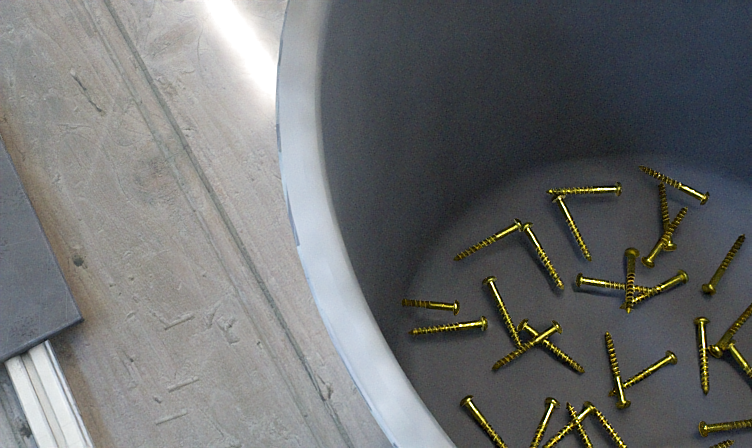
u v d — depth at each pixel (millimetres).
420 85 328
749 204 470
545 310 452
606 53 400
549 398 425
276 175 493
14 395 442
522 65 384
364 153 288
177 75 520
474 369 439
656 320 450
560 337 446
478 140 413
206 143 501
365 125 281
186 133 504
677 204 477
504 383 437
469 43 342
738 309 452
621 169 479
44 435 414
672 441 425
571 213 474
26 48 528
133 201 486
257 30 533
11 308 433
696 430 427
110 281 467
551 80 406
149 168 495
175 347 453
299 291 465
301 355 451
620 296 455
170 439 433
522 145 445
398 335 433
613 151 472
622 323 449
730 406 432
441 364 441
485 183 455
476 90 376
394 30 280
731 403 432
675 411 431
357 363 173
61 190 489
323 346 453
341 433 435
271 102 512
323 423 437
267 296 464
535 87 405
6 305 434
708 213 474
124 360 450
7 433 435
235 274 469
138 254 474
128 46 529
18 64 523
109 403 441
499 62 371
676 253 465
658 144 465
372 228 325
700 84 419
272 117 508
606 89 424
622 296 455
